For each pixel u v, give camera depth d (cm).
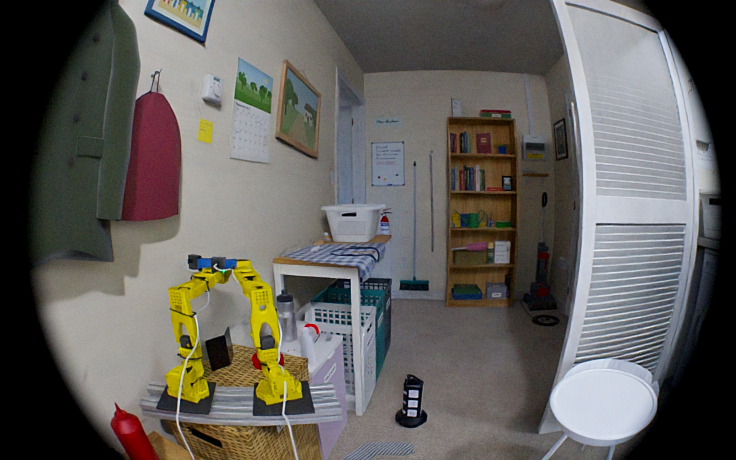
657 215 87.2
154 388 54.8
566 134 244.7
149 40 59.3
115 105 44.2
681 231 85.6
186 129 83.2
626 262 93.8
